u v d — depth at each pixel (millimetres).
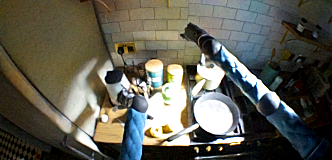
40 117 386
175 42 885
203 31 507
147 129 742
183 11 708
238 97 839
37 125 478
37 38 323
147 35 843
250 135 707
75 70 572
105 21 749
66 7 440
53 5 361
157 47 921
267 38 790
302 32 573
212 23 758
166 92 798
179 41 878
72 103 552
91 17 661
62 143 496
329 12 469
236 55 944
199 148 734
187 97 889
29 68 305
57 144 790
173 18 747
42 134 613
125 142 387
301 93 866
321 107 758
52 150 1429
